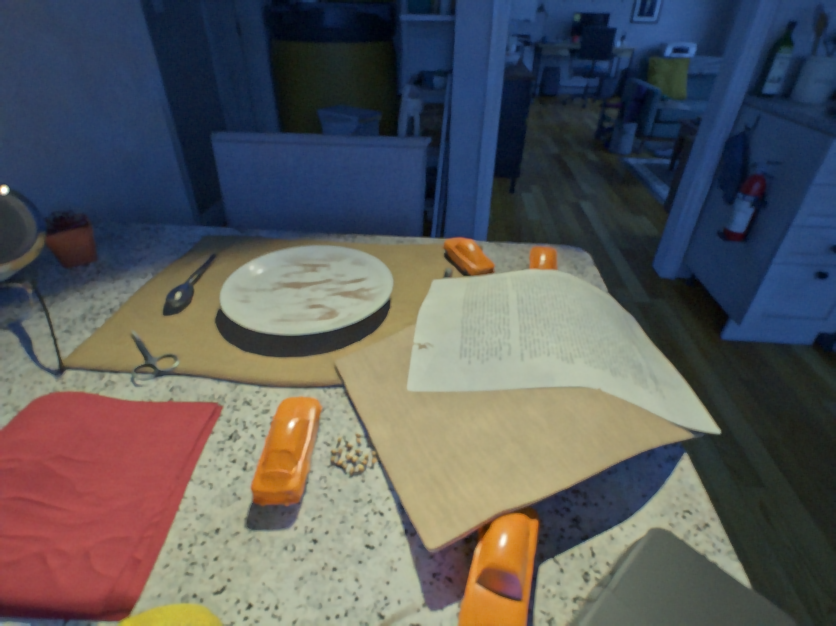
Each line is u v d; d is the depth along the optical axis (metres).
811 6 1.761
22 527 0.299
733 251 1.962
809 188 1.561
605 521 0.319
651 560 0.251
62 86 0.688
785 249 1.688
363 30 3.085
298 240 0.676
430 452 0.353
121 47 0.802
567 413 0.358
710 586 0.242
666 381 0.436
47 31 0.658
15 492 0.312
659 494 0.337
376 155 0.916
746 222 1.816
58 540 0.295
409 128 3.348
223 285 0.530
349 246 0.663
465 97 2.052
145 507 0.316
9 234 0.391
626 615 0.224
